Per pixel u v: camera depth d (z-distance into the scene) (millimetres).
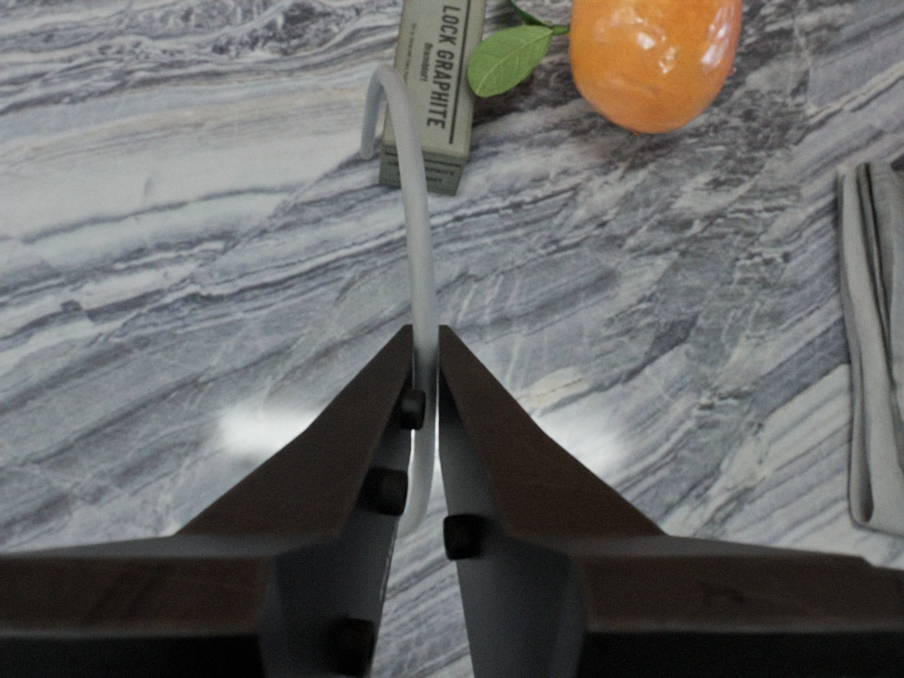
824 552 55
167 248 258
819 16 331
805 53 324
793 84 318
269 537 69
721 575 51
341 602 76
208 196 266
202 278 257
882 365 271
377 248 270
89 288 251
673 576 51
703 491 261
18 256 250
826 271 294
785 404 275
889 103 323
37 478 232
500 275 273
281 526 73
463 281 271
